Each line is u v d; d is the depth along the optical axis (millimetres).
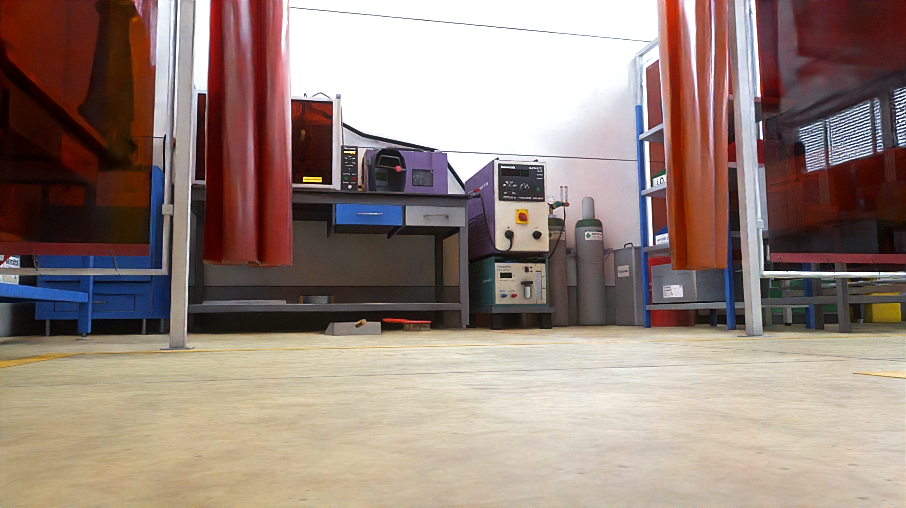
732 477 344
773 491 316
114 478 356
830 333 2592
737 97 2378
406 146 4754
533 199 4047
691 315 4276
